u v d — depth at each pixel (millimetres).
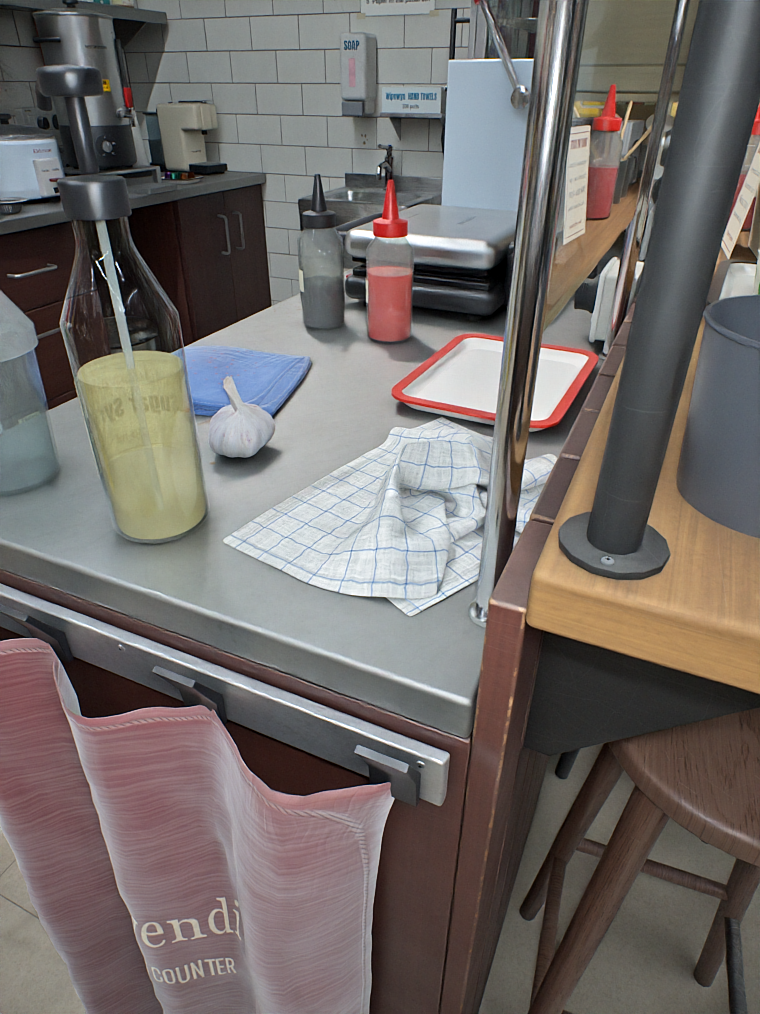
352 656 393
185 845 530
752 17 197
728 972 835
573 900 1137
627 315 732
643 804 567
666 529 332
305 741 429
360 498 542
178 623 444
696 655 287
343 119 2370
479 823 417
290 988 503
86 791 589
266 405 681
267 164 2574
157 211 2266
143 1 2462
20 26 2200
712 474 330
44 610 490
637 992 1021
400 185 2385
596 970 1047
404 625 416
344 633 409
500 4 1957
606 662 431
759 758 547
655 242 240
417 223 997
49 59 1942
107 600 468
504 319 968
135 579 453
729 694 404
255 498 543
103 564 467
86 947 698
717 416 317
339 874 442
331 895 452
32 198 1864
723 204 226
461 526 486
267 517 517
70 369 1982
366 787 395
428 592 436
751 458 309
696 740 562
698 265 235
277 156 2541
